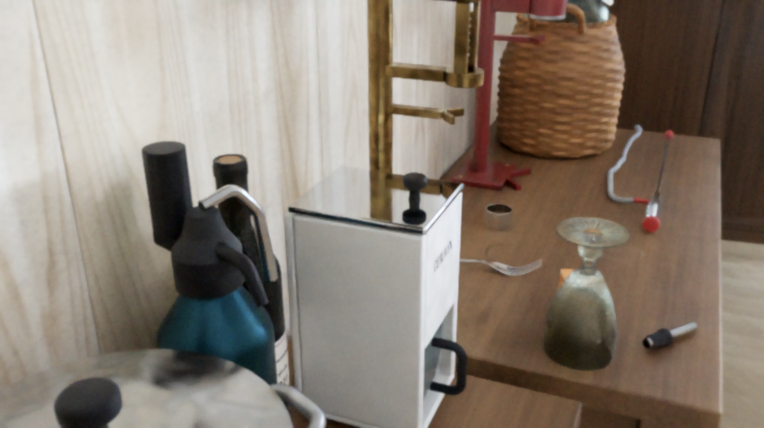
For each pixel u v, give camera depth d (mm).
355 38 980
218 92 709
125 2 577
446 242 722
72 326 577
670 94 2114
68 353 578
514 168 1451
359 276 690
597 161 1511
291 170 870
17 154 505
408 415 731
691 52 2053
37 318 543
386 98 893
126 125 599
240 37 730
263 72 779
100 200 584
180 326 575
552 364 875
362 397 745
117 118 588
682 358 887
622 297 1016
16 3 487
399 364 711
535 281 1057
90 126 563
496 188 1369
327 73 919
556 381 859
